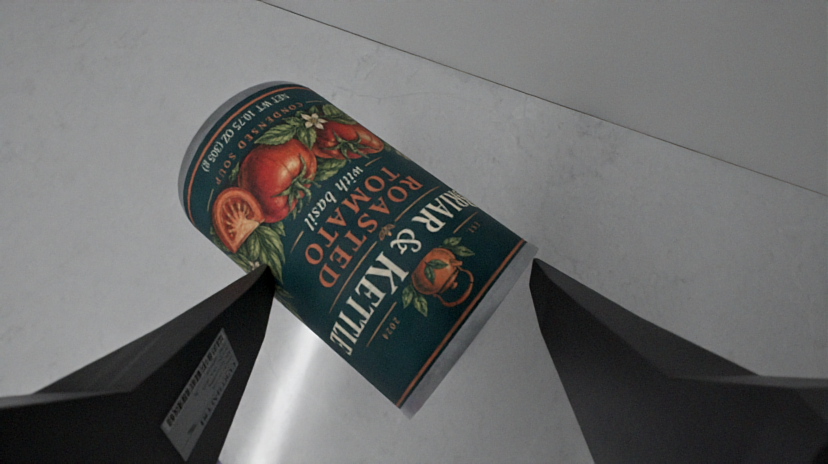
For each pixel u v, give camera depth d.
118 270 0.281
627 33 0.255
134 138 0.305
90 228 0.287
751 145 0.307
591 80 0.300
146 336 0.086
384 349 0.110
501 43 0.296
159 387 0.076
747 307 0.303
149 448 0.075
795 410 0.051
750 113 0.280
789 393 0.052
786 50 0.232
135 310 0.275
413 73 0.335
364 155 0.124
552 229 0.309
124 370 0.075
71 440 0.059
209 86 0.320
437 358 0.104
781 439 0.053
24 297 0.273
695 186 0.325
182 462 0.084
